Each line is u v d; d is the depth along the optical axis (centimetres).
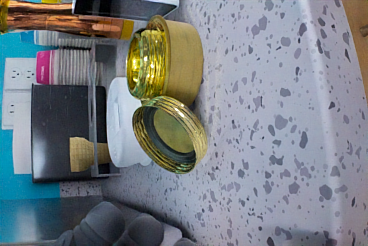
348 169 10.3
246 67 14.8
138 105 27.1
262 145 13.8
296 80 11.6
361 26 17.9
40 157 47.3
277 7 12.4
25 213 29.3
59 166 48.5
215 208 17.9
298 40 11.4
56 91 50.8
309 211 10.9
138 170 34.3
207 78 18.6
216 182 17.8
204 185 19.2
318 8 11.3
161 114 19.3
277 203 12.7
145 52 17.9
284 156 12.4
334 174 10.0
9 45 62.3
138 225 9.9
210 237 18.5
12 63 61.0
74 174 49.4
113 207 9.1
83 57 58.3
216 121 17.7
